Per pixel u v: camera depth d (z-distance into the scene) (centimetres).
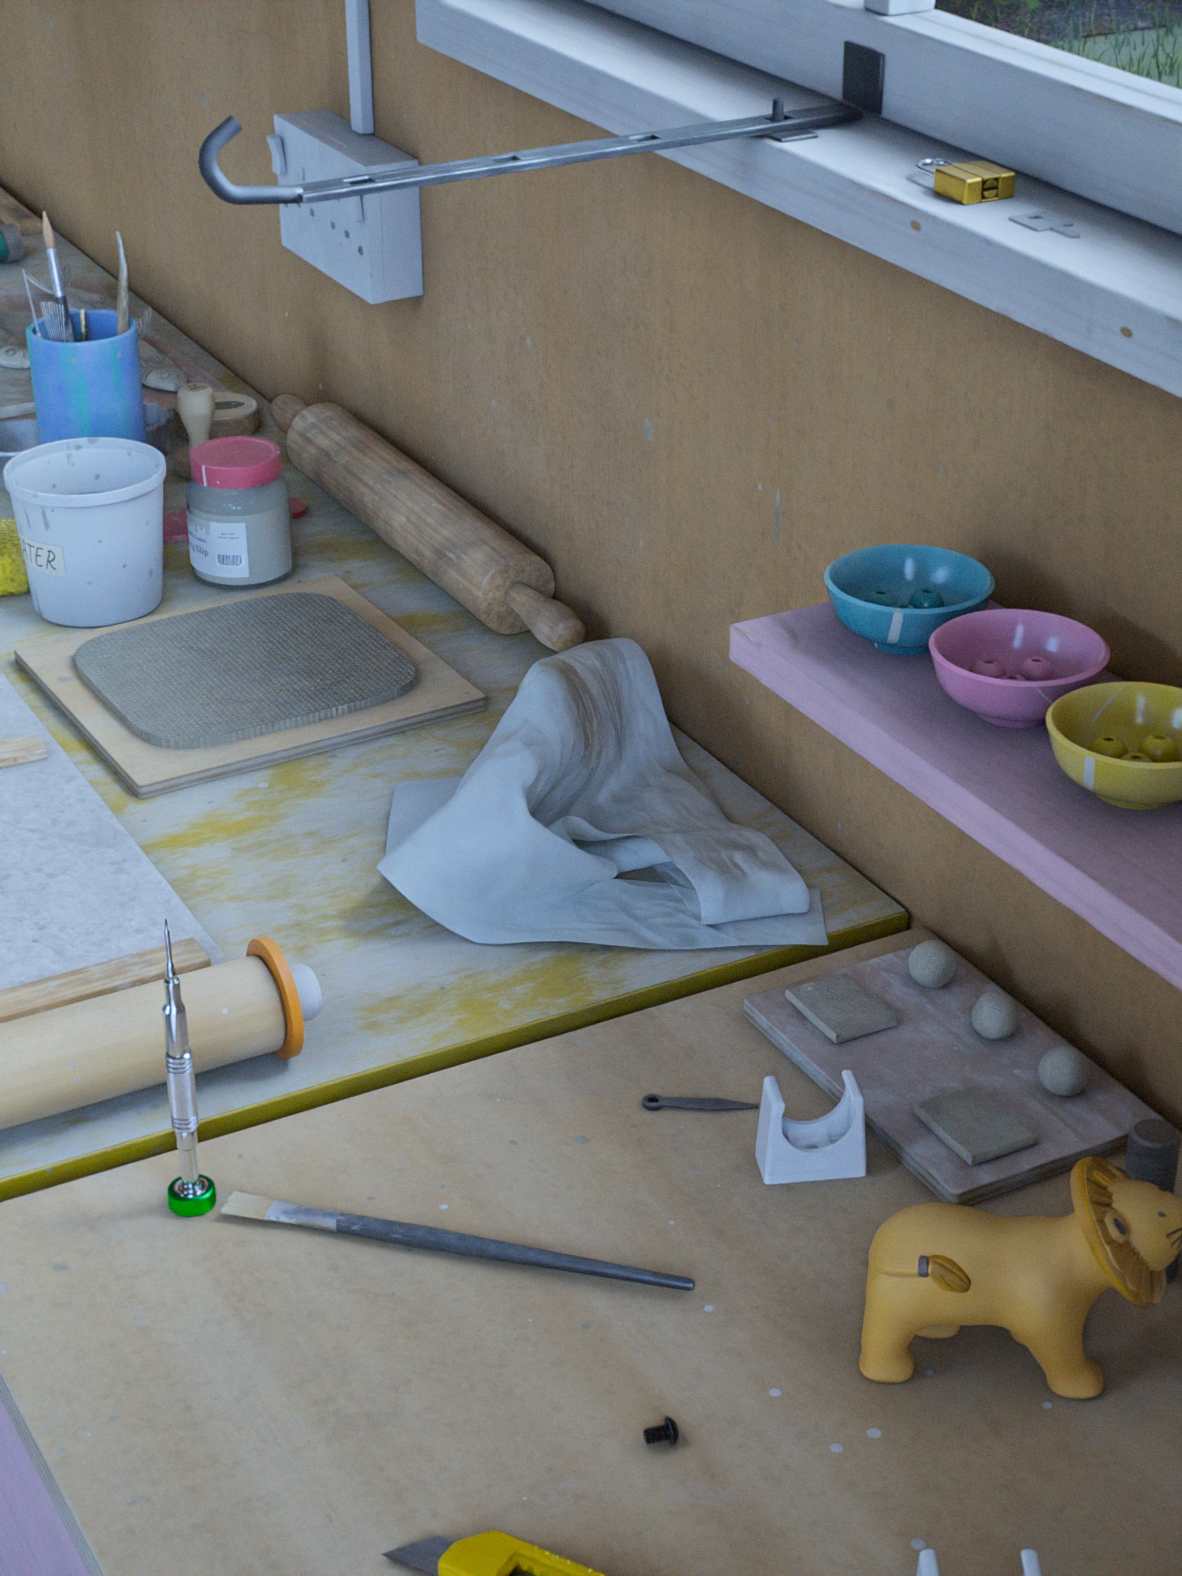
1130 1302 104.8
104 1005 115.2
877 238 115.1
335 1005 124.0
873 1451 97.4
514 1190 111.4
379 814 140.3
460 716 150.3
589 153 117.8
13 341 199.7
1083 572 112.5
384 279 165.5
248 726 146.1
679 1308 104.6
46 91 228.8
